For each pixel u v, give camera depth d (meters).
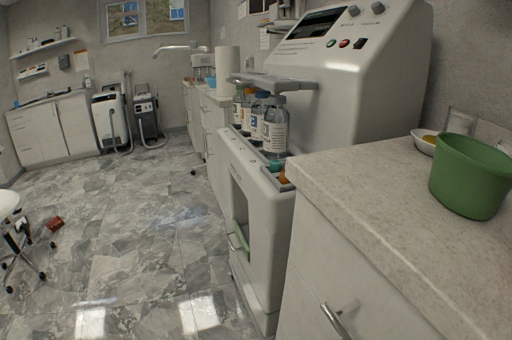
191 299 0.969
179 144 2.806
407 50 0.362
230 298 0.987
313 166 0.270
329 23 0.499
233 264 0.969
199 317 0.884
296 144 0.602
